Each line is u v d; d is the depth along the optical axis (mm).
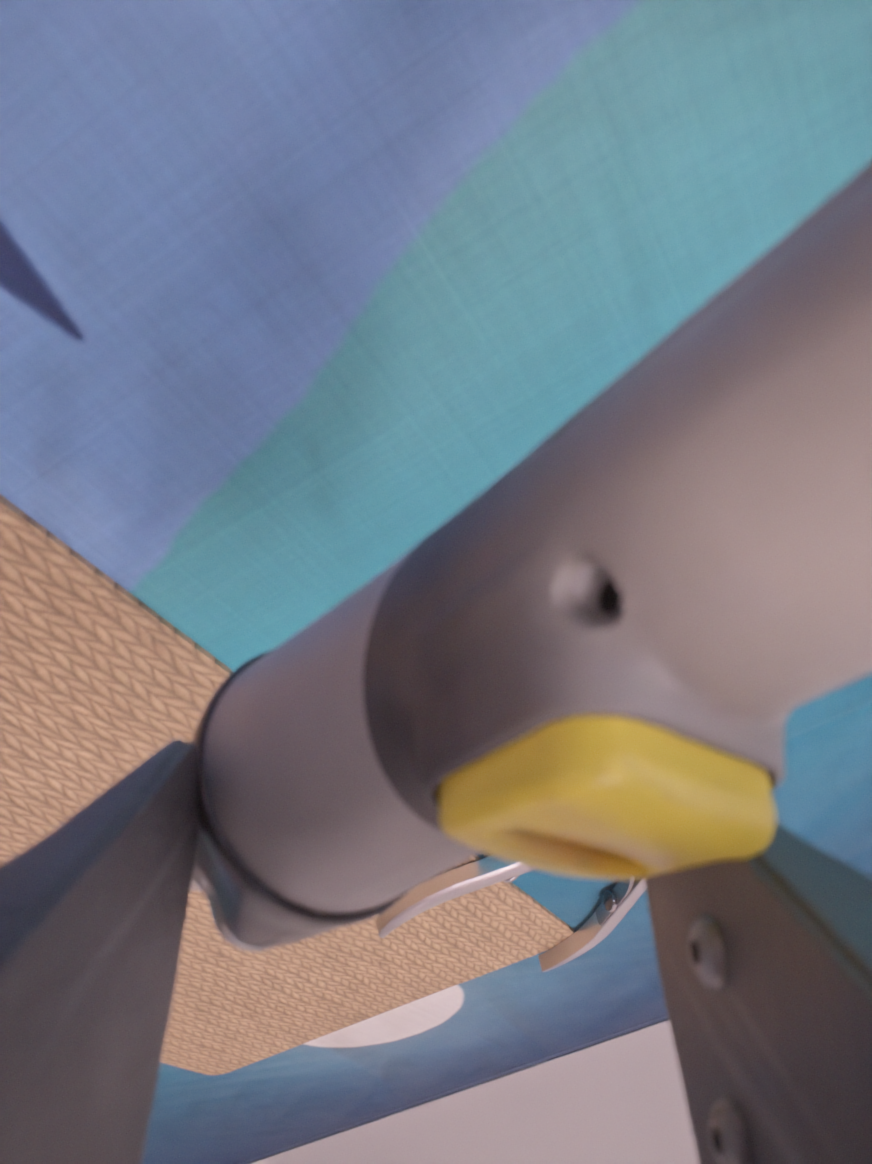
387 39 140
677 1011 87
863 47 151
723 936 75
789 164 164
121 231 155
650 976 456
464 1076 529
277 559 214
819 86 155
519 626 64
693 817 61
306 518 207
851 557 51
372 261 165
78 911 68
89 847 73
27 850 72
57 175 147
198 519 202
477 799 65
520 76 147
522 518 67
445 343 180
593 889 372
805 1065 61
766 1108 67
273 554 213
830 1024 58
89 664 227
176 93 141
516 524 67
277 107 145
